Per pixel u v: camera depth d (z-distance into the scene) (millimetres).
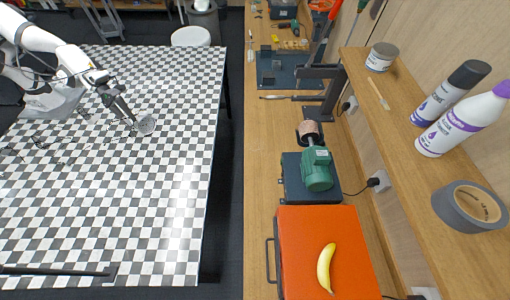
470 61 492
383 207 937
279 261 823
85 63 844
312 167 919
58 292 1584
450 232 466
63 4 3592
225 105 2341
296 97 1227
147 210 1030
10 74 1156
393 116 655
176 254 924
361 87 728
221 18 3806
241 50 3323
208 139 1268
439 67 662
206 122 1341
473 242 456
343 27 1311
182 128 1313
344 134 1276
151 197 1067
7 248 939
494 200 458
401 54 820
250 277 864
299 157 1111
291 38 1863
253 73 1588
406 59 795
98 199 1059
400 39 826
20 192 1079
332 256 773
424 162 564
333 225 835
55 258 915
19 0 3805
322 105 1293
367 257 772
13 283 869
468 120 460
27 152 1210
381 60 731
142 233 971
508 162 497
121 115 964
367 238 950
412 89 724
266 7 2190
